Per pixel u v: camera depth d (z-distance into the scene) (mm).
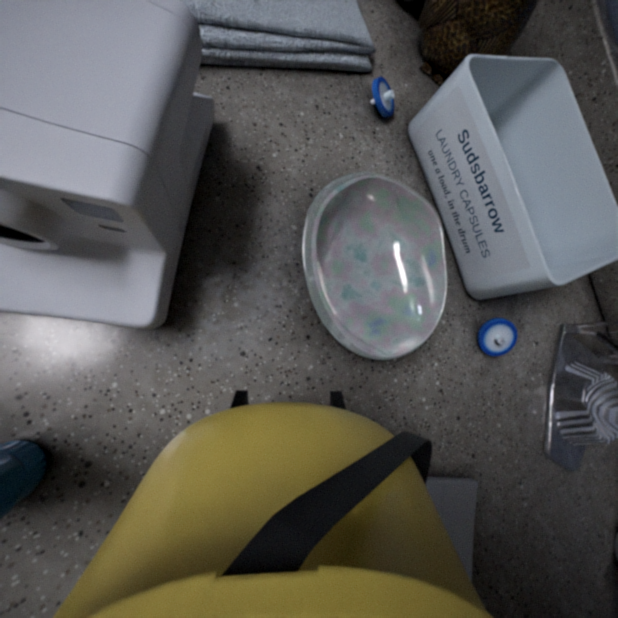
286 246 200
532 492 234
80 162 84
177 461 59
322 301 173
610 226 219
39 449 137
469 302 243
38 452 135
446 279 189
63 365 148
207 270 181
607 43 260
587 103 277
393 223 212
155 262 137
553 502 239
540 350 263
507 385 243
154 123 96
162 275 139
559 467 248
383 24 270
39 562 134
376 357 178
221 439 62
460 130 199
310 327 196
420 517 51
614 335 296
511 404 241
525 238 179
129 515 51
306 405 76
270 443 60
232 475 52
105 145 87
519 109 255
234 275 186
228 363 176
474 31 230
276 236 199
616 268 283
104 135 87
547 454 244
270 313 189
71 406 146
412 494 57
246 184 198
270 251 196
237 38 196
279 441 61
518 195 176
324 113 228
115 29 96
